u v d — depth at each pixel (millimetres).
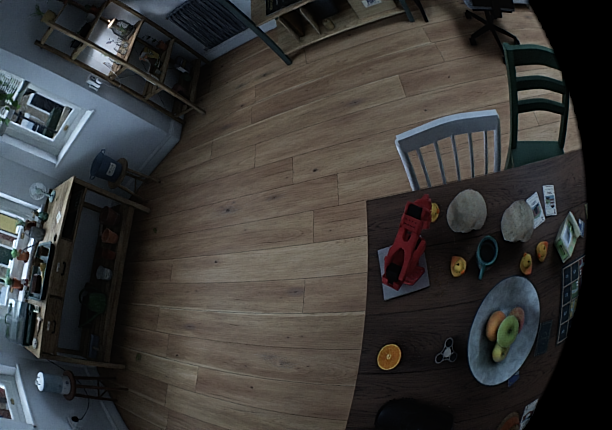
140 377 2473
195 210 2653
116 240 2930
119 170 2923
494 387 343
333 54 2041
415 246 558
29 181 2894
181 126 3200
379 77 1697
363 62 1818
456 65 1217
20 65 2192
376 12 1640
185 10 2514
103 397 2617
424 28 1423
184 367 2177
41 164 2928
